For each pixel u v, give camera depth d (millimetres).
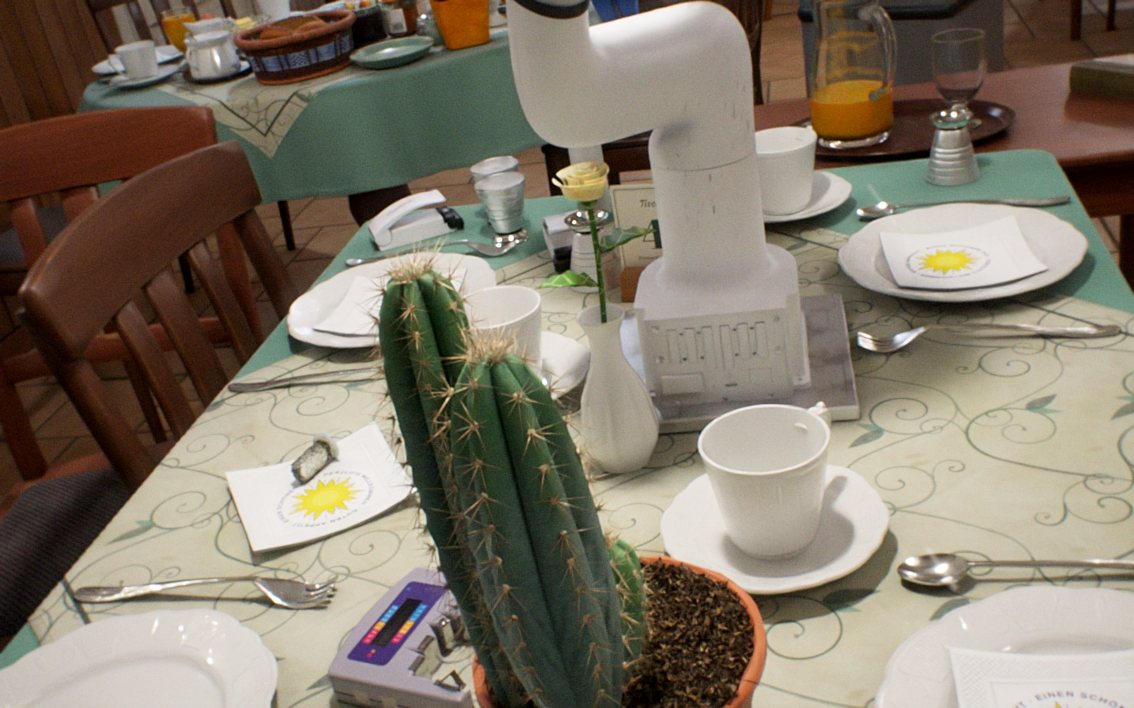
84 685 740
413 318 427
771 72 4610
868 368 944
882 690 608
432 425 439
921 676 618
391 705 678
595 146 1308
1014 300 1006
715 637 521
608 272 1159
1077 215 1141
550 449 420
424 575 759
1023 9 4838
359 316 1182
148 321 3347
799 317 894
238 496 914
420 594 742
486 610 473
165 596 822
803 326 988
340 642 747
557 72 776
